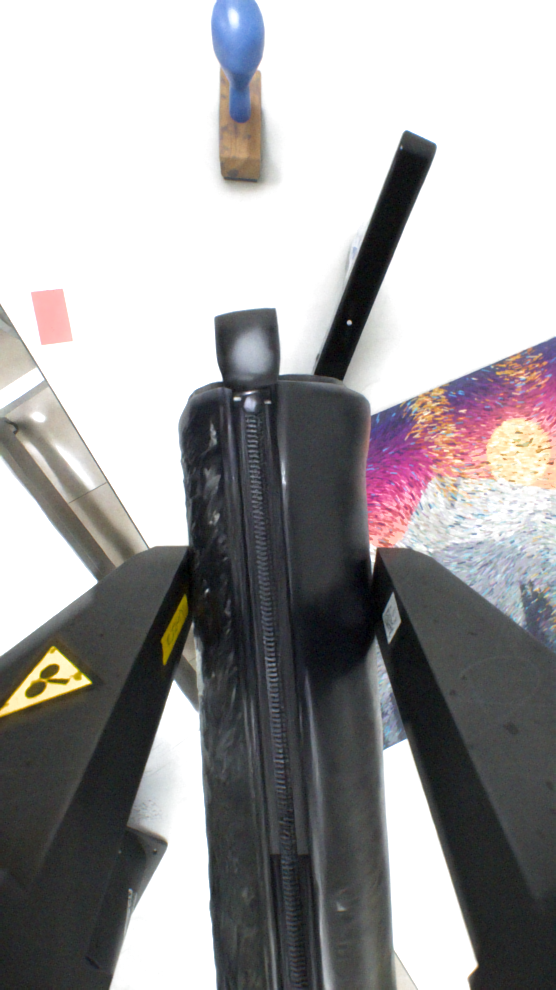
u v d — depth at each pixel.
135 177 0.255
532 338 0.289
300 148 0.265
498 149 0.278
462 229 0.279
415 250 0.277
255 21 0.189
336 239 0.271
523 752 0.051
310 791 0.082
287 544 0.082
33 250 0.252
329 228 0.270
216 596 0.086
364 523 0.096
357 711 0.088
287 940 0.085
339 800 0.084
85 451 0.975
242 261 0.265
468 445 0.287
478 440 0.288
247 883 0.085
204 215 0.261
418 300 0.279
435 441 0.285
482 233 0.281
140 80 0.252
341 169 0.268
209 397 0.085
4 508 0.311
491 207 0.280
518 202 0.282
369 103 0.267
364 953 0.085
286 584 0.084
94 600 0.081
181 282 0.262
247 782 0.084
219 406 0.083
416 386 0.283
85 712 0.056
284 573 0.084
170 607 0.086
